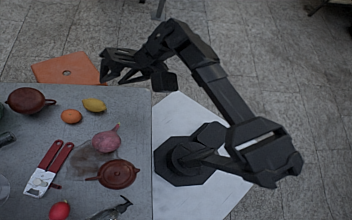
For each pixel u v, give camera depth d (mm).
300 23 1931
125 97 711
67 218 534
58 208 503
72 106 665
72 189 568
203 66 370
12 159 567
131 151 642
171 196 698
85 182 582
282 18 1903
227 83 376
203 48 384
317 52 1793
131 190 597
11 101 553
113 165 556
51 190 555
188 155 624
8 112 618
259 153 335
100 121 662
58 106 656
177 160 670
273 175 333
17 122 611
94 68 979
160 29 388
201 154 598
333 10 2162
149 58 425
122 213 567
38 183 536
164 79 405
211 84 368
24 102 564
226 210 710
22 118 619
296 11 2012
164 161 733
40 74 917
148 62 427
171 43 385
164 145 756
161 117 808
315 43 1844
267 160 338
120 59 437
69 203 551
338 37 1971
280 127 367
